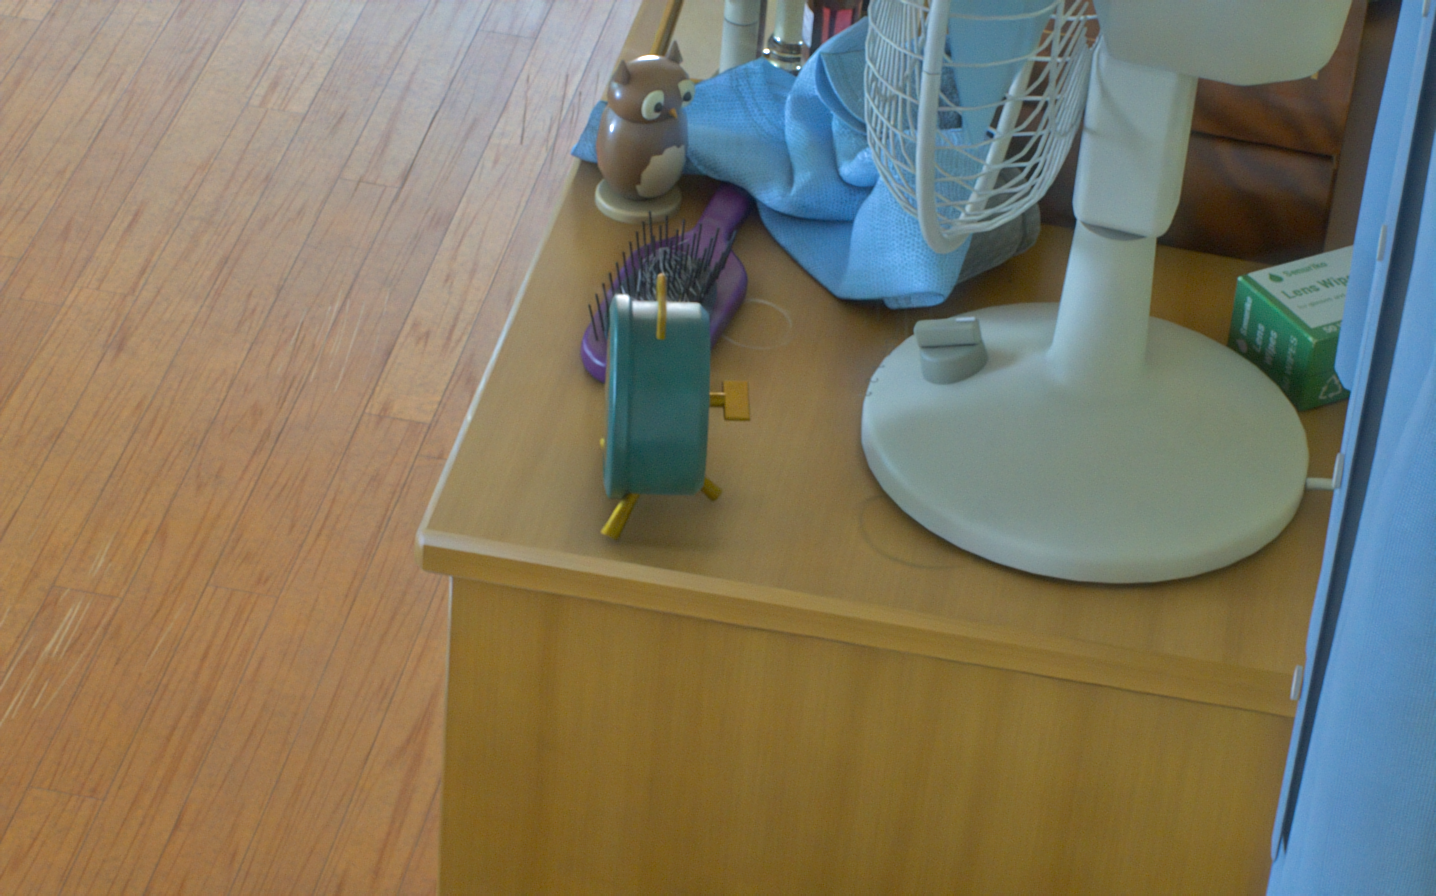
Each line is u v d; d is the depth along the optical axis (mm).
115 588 3120
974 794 1869
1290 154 2030
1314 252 2055
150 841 2883
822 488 1877
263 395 3346
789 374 1952
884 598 1812
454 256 3540
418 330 3442
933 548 1845
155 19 3844
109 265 3489
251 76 3769
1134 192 1809
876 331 1988
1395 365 1258
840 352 1971
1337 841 1146
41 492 3214
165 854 2873
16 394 3322
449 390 3372
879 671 1839
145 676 3035
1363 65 2246
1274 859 1434
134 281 3472
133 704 3007
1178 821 1857
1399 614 1095
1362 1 2095
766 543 1839
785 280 2020
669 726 1879
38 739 2965
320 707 3021
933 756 1861
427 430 3323
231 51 3804
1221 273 2056
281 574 3150
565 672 1872
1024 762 1854
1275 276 1975
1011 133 1694
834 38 2123
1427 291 1225
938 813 1879
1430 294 1223
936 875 1900
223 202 3585
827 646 1837
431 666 3071
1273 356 1963
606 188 2067
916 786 1873
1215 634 1808
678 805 1904
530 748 1901
